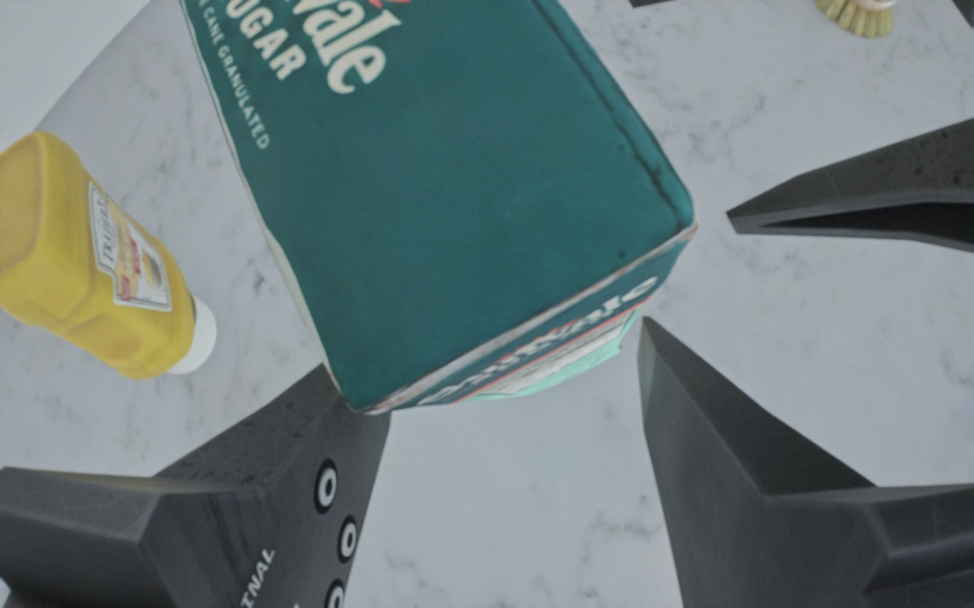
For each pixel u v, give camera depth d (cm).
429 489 28.7
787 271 31.2
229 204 34.7
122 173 36.4
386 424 11.8
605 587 26.7
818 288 30.7
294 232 6.6
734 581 7.9
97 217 21.9
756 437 8.3
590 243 6.1
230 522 6.5
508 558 27.4
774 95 35.1
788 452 7.9
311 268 6.5
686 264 31.7
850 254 31.3
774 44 36.5
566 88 6.3
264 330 31.9
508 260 6.2
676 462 10.2
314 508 8.8
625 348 30.4
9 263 17.8
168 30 40.8
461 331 6.2
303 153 6.6
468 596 26.9
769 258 31.5
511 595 26.8
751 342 30.0
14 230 18.2
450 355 6.2
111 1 39.2
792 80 35.4
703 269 31.5
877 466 27.4
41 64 36.6
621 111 6.2
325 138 6.6
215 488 6.8
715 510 8.6
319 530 9.0
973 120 8.4
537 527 27.8
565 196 6.2
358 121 6.5
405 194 6.4
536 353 9.1
